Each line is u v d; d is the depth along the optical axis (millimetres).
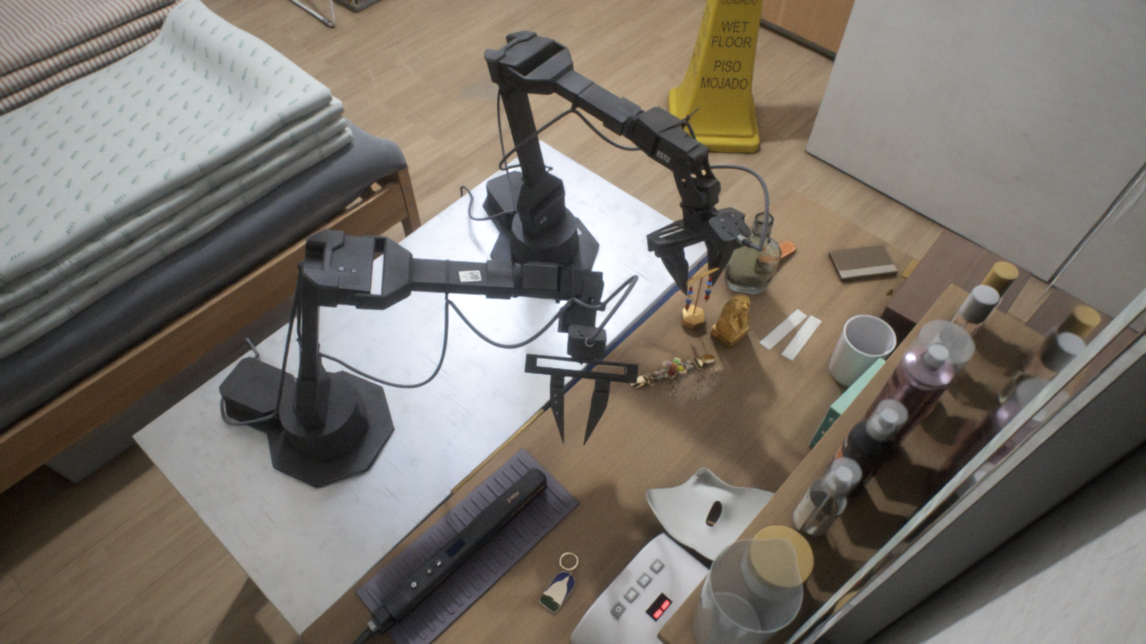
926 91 2132
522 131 1249
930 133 2202
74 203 1637
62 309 1554
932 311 933
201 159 1621
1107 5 1697
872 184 2460
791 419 1116
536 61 1124
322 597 1094
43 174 1694
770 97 2758
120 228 1565
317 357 1084
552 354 1340
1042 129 1967
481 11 3105
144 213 1589
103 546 1787
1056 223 2095
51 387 1633
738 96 2456
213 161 1636
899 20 2062
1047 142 1978
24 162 1718
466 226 1526
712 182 1047
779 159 2561
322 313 1399
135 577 1743
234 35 1886
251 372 1260
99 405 1716
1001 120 2030
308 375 1087
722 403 1133
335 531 1152
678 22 3046
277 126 1713
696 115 2516
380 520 1162
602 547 1005
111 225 1567
